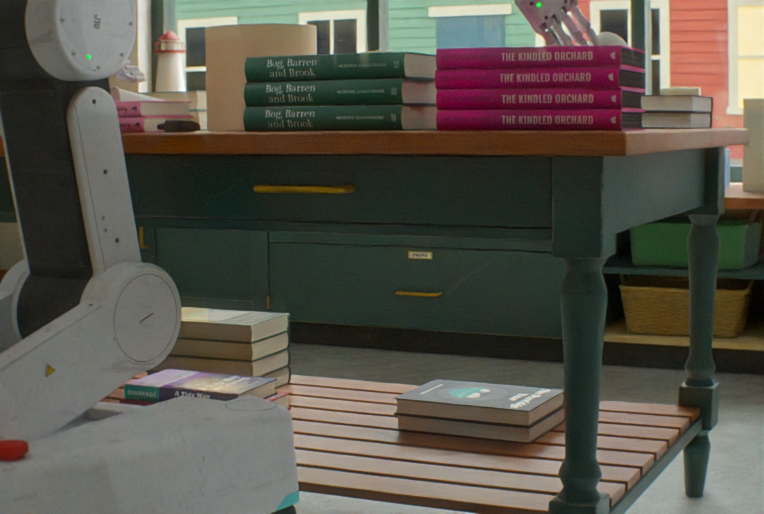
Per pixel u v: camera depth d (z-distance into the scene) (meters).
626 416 2.210
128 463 1.388
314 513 2.253
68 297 1.577
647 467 1.912
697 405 2.274
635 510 2.244
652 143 1.585
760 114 3.566
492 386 2.214
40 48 1.455
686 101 2.052
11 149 1.575
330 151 1.625
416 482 1.818
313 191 1.666
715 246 2.245
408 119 1.702
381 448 2.013
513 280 3.642
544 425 2.097
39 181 1.569
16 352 1.427
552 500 1.600
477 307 3.697
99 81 1.574
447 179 1.628
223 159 1.763
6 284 1.635
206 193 1.781
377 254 3.810
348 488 1.795
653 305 3.537
